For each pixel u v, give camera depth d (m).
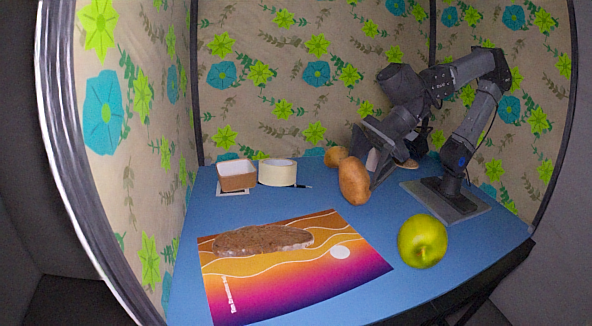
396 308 0.289
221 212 0.513
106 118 0.182
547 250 0.587
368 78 0.743
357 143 0.490
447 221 0.459
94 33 0.135
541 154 0.371
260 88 0.689
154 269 0.269
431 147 0.845
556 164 0.313
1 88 0.430
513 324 0.676
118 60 0.194
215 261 0.379
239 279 0.347
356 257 0.395
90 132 0.154
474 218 0.475
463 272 0.330
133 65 0.236
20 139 0.582
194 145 0.675
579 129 0.415
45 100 0.087
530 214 0.410
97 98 0.162
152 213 0.299
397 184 0.642
